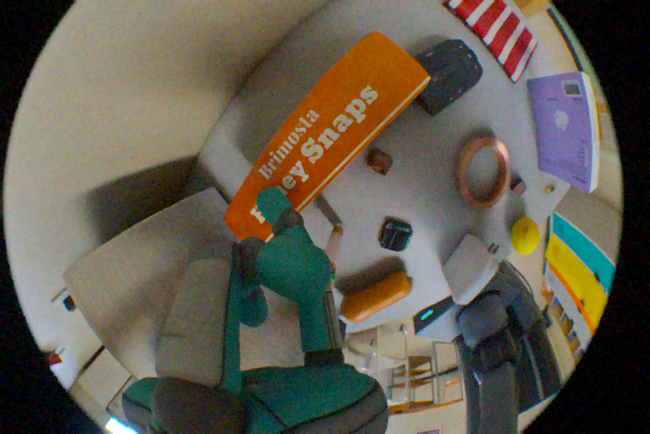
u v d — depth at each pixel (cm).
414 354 173.3
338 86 9.7
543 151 10.1
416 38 13.3
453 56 11.2
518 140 12.8
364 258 26.5
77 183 7.1
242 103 22.6
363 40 8.0
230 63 16.2
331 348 6.0
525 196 14.6
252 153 25.1
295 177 12.8
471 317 27.4
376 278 27.4
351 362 129.0
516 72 8.3
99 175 10.2
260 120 22.9
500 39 7.2
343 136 10.9
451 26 10.5
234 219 16.0
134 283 10.7
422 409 78.8
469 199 17.3
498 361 12.0
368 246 25.6
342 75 9.4
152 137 15.5
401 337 161.0
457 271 18.9
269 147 12.5
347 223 25.1
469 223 19.7
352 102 9.9
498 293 27.1
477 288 14.6
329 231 26.4
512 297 25.9
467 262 17.6
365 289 26.5
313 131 11.2
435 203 20.5
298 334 22.5
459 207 19.6
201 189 30.9
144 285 11.6
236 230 16.5
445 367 181.3
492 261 13.6
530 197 14.2
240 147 25.3
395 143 19.5
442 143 17.7
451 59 11.4
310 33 16.5
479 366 15.3
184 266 16.8
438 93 13.7
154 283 12.7
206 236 21.7
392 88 8.9
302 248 5.3
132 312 8.8
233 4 8.4
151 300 11.3
